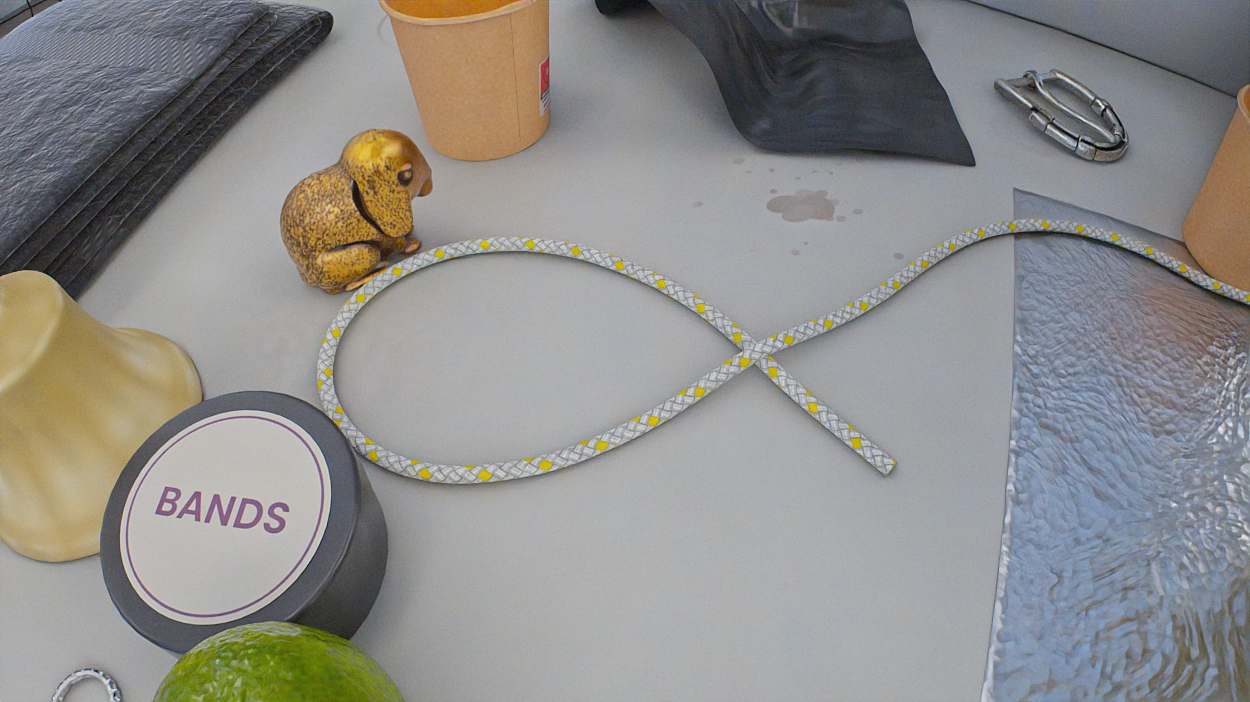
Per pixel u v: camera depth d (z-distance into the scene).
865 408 0.204
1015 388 0.207
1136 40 0.335
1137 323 0.223
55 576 0.168
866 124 0.273
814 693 0.156
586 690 0.158
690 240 0.246
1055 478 0.188
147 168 0.256
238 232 0.252
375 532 0.168
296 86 0.313
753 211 0.255
